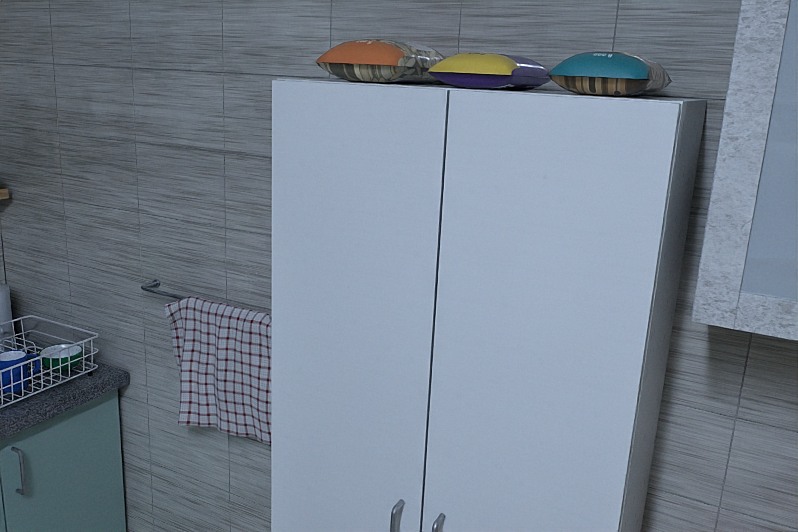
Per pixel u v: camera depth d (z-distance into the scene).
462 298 1.204
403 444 1.322
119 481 2.294
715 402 1.414
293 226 1.337
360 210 1.262
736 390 1.391
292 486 1.475
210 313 1.898
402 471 1.336
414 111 1.174
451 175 1.167
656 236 1.037
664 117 0.999
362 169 1.243
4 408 1.927
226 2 1.763
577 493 1.179
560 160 1.079
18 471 1.955
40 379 2.111
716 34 1.281
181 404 1.988
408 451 1.320
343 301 1.319
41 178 2.224
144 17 1.895
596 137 1.047
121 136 2.025
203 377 1.957
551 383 1.160
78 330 2.292
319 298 1.343
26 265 2.349
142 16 1.898
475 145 1.137
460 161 1.155
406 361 1.282
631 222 1.049
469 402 1.239
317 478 1.438
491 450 1.238
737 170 1.024
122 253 2.122
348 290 1.309
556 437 1.176
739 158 1.019
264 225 1.850
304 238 1.331
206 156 1.894
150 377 2.177
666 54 1.326
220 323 1.875
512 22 1.447
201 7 1.801
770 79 0.981
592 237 1.080
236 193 1.872
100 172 2.095
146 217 2.044
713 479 1.447
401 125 1.190
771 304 1.039
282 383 1.430
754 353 1.362
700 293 1.082
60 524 2.111
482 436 1.240
